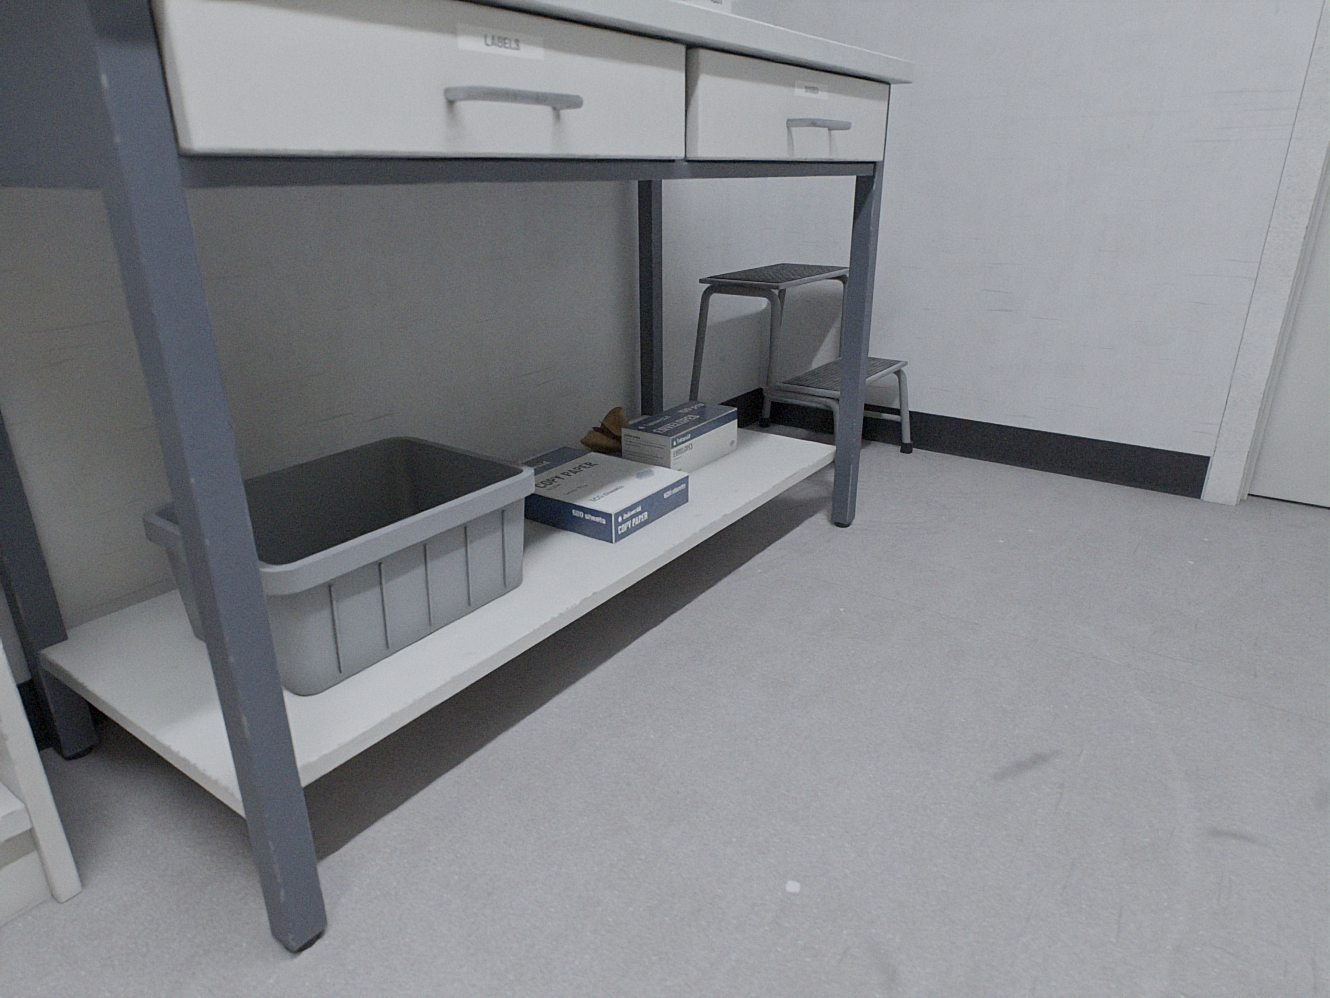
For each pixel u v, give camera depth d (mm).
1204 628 1421
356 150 689
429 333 1521
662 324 1982
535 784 1068
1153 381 1961
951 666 1316
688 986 803
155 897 905
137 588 1197
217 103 596
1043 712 1204
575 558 1291
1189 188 1814
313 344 1340
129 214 581
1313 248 1786
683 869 937
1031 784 1064
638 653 1356
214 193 1172
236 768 769
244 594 704
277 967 825
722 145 1112
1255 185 1749
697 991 798
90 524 1130
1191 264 1852
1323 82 1635
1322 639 1387
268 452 1316
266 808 765
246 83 609
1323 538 1763
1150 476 2018
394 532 969
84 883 924
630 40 927
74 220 1045
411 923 872
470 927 867
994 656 1342
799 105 1254
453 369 1583
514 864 945
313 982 809
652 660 1336
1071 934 856
